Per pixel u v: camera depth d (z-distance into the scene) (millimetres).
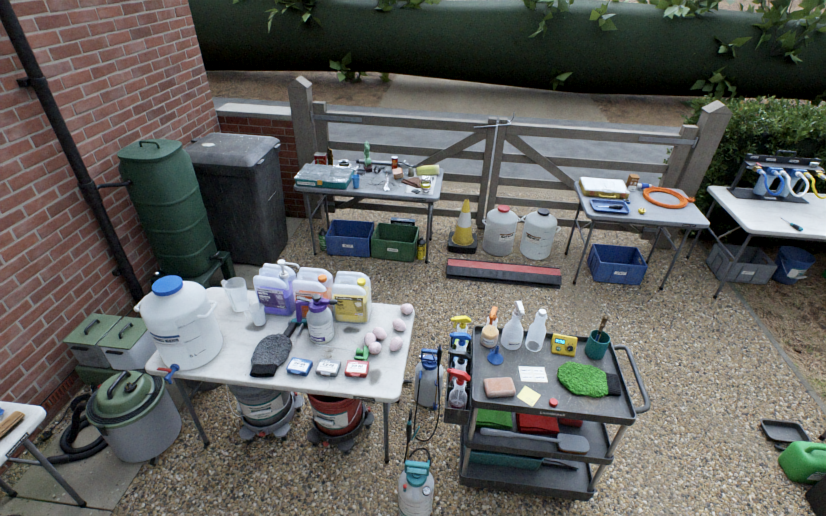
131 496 2231
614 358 2022
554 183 4032
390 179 3687
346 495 2266
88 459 2379
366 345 2110
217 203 3435
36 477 2292
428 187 3459
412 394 2790
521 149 3858
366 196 3500
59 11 2382
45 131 2362
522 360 2020
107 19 2700
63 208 2512
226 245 3705
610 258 3975
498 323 3352
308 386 1937
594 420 1775
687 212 3367
